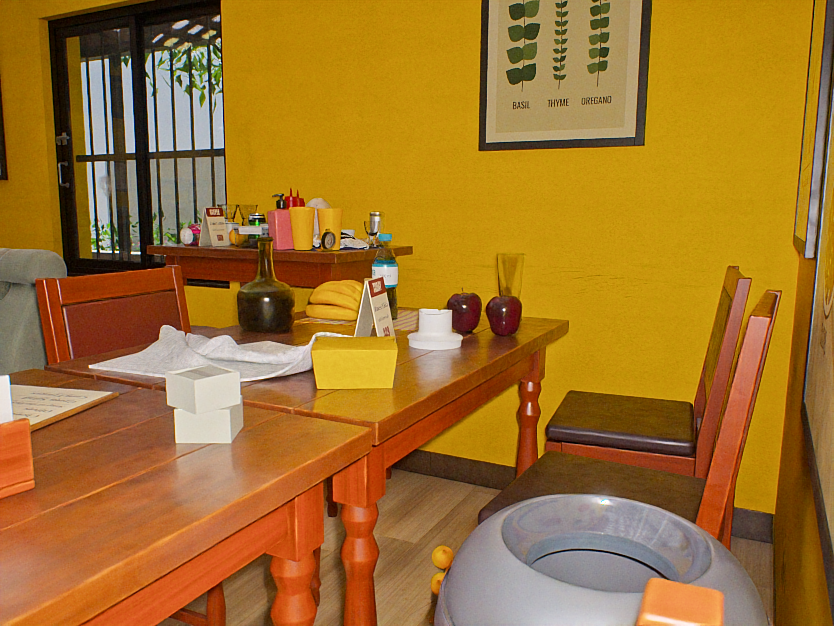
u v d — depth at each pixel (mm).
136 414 916
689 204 2133
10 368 2106
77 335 1546
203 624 1445
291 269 2262
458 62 2417
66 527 589
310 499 837
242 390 1042
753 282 2080
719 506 1094
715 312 2141
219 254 2322
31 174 3567
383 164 2608
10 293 2199
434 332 1372
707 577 728
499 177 2404
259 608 1788
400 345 1398
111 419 893
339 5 2603
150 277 1759
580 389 2373
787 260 2030
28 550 549
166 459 753
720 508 1094
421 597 1845
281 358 1191
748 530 2175
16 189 3640
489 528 846
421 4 2451
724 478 1085
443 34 2428
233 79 2880
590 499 935
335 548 2110
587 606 687
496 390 1460
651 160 2167
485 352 1335
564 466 1555
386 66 2547
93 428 856
